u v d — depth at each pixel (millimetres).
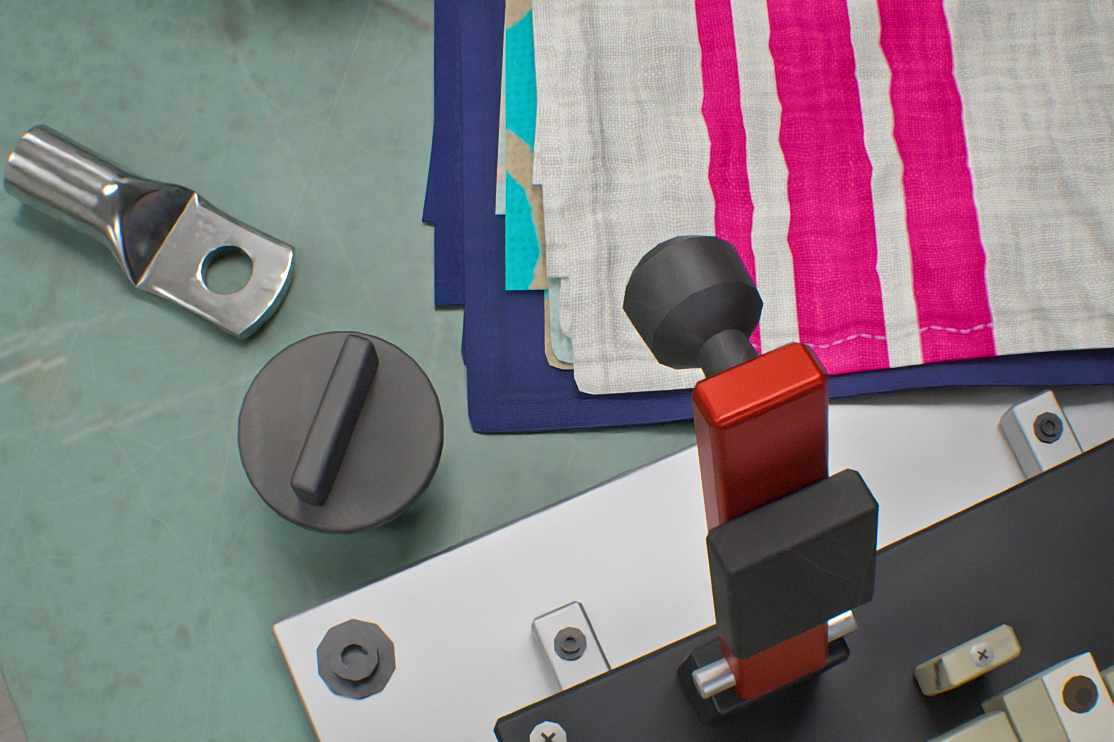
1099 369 322
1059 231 329
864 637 293
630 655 313
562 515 320
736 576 211
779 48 342
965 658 271
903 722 289
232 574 326
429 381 310
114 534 327
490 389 334
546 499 331
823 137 337
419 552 327
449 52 351
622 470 332
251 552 327
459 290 339
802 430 206
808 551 214
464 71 348
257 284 335
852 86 340
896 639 293
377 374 310
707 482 215
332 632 312
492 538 318
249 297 334
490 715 310
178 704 319
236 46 354
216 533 328
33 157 329
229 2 357
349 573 326
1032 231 329
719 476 209
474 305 337
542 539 318
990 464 324
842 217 333
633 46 341
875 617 294
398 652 312
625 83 339
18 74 352
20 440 331
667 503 321
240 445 306
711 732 288
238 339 338
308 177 347
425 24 355
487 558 317
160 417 333
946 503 322
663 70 340
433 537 328
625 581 317
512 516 330
